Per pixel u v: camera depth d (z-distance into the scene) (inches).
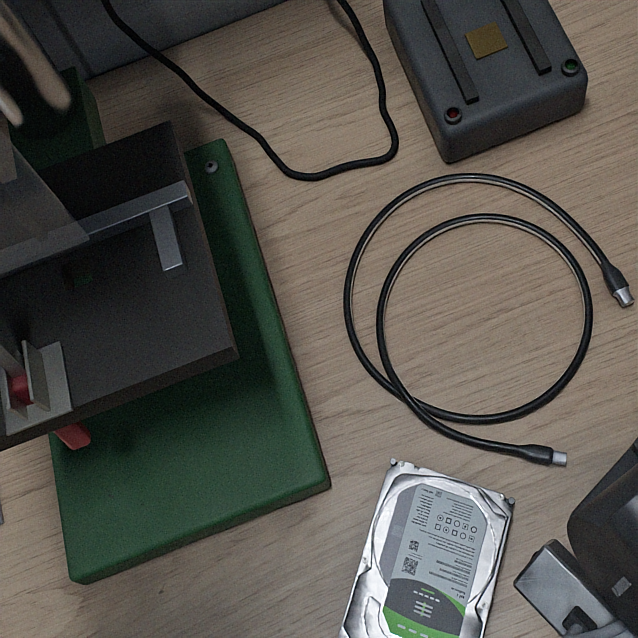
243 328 28.57
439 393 27.72
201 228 22.74
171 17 34.56
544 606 15.17
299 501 27.13
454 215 30.20
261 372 27.82
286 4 35.42
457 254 29.58
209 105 34.07
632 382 26.79
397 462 26.59
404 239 30.17
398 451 27.20
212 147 31.76
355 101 32.91
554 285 28.50
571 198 29.66
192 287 21.75
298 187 31.82
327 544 26.45
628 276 28.18
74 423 22.35
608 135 30.37
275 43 34.72
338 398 28.26
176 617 26.39
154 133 23.92
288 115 33.21
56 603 27.24
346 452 27.48
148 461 27.29
